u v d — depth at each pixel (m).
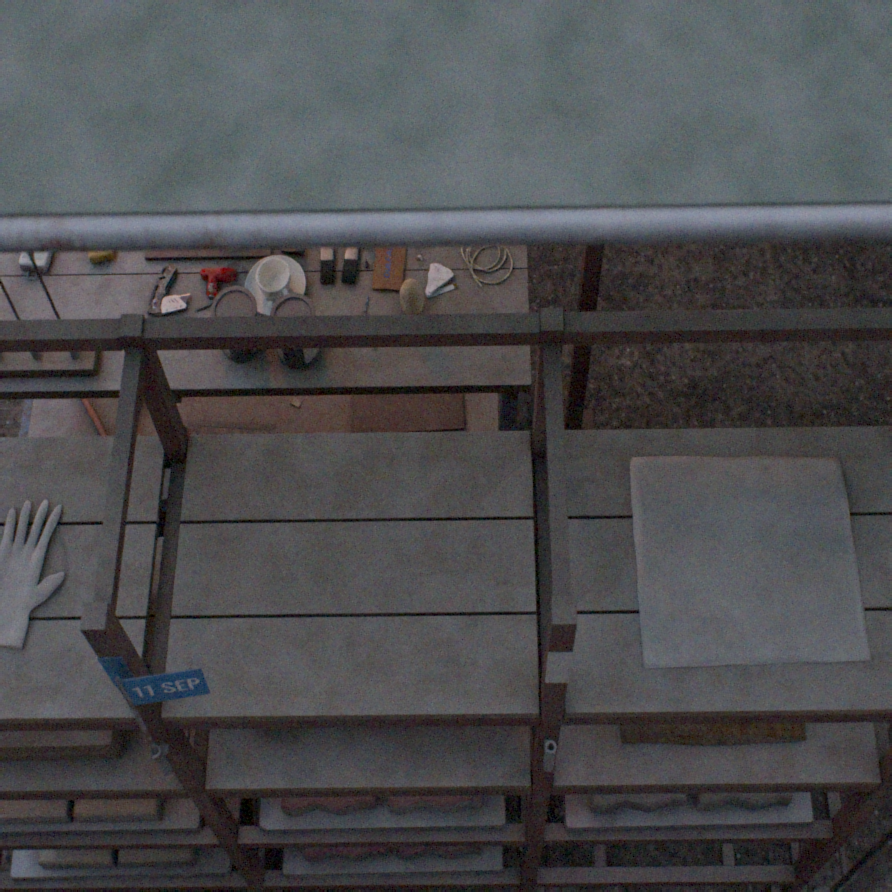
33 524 2.332
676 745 2.559
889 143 1.060
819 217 1.027
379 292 3.172
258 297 3.158
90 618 1.878
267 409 3.720
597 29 1.139
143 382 2.202
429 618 2.255
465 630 2.245
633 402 4.008
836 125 1.072
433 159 1.056
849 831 2.827
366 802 2.845
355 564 2.302
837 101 1.088
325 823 2.881
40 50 1.130
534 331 2.087
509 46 1.129
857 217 1.027
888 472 2.365
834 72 1.109
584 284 3.304
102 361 3.097
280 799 2.906
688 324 2.089
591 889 3.375
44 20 1.149
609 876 3.232
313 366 3.082
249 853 3.048
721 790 2.562
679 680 2.200
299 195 1.037
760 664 2.209
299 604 2.270
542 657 2.253
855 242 4.259
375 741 2.571
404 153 1.060
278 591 2.281
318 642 2.239
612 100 1.091
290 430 3.689
